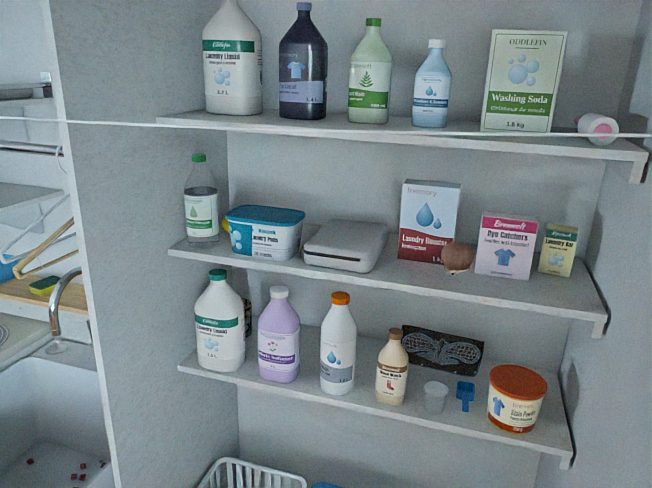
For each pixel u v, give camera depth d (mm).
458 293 1061
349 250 1124
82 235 972
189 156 1287
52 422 1664
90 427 1617
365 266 1120
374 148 1356
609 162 1060
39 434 1673
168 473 1393
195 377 1469
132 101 1054
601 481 922
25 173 1743
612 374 942
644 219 882
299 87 1133
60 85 874
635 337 848
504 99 1032
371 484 1745
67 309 1660
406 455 1660
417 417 1195
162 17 1112
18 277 954
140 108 1081
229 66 1155
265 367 1296
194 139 1300
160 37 1115
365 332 1552
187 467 1494
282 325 1241
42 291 1715
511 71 1011
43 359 1595
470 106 1251
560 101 1189
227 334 1294
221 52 1149
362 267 1120
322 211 1462
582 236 1274
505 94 1028
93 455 1633
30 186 1729
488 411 1194
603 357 1013
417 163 1336
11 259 985
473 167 1297
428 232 1184
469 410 1225
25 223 1707
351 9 1258
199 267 1409
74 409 1616
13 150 1106
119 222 1064
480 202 1321
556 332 1375
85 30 909
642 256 867
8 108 1591
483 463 1583
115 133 1018
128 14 1009
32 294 1731
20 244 1862
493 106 1042
